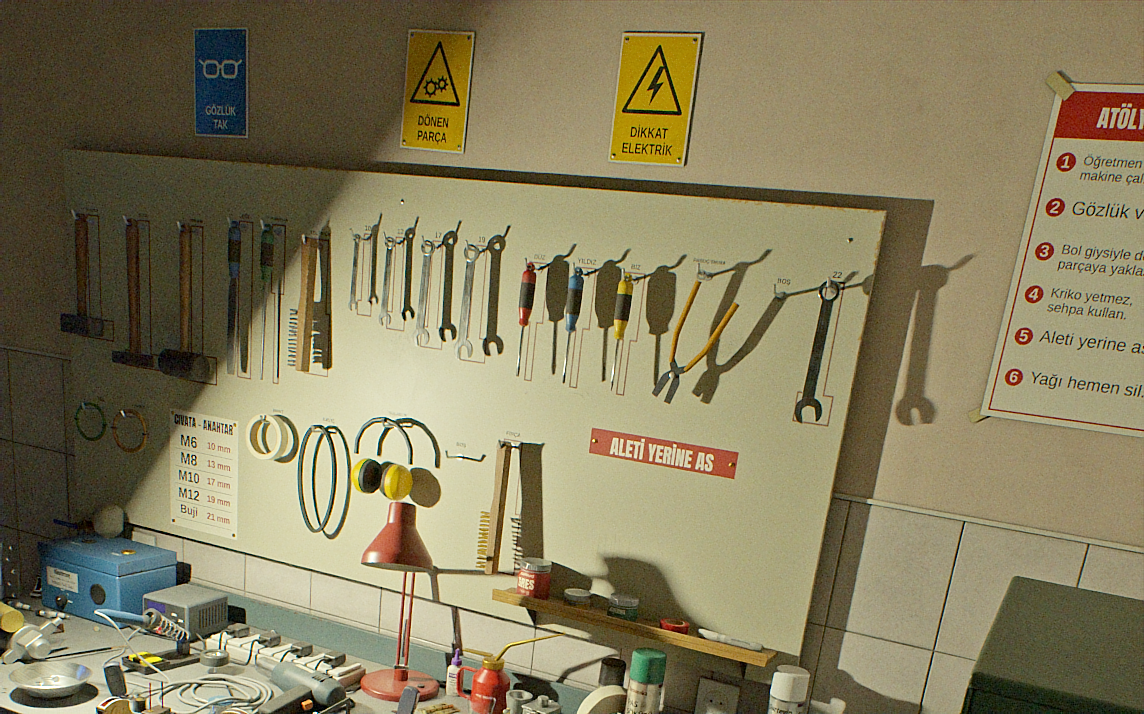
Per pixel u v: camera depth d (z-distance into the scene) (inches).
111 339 100.13
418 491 89.49
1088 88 63.37
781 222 71.61
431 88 81.28
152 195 93.87
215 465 98.39
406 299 85.45
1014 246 67.15
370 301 86.93
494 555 84.83
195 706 82.85
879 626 76.81
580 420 81.52
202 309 94.59
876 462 74.06
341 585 97.17
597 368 79.87
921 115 67.59
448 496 88.34
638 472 80.52
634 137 75.57
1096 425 67.55
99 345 100.97
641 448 79.90
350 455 91.59
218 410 96.66
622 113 75.52
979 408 70.24
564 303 79.73
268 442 95.09
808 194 71.65
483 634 91.79
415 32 80.72
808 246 71.25
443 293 83.89
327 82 85.14
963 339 69.74
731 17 70.99
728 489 77.80
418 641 94.99
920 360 71.19
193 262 93.74
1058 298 66.72
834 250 70.60
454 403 85.91
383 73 82.85
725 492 77.96
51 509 111.33
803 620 77.80
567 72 76.64
